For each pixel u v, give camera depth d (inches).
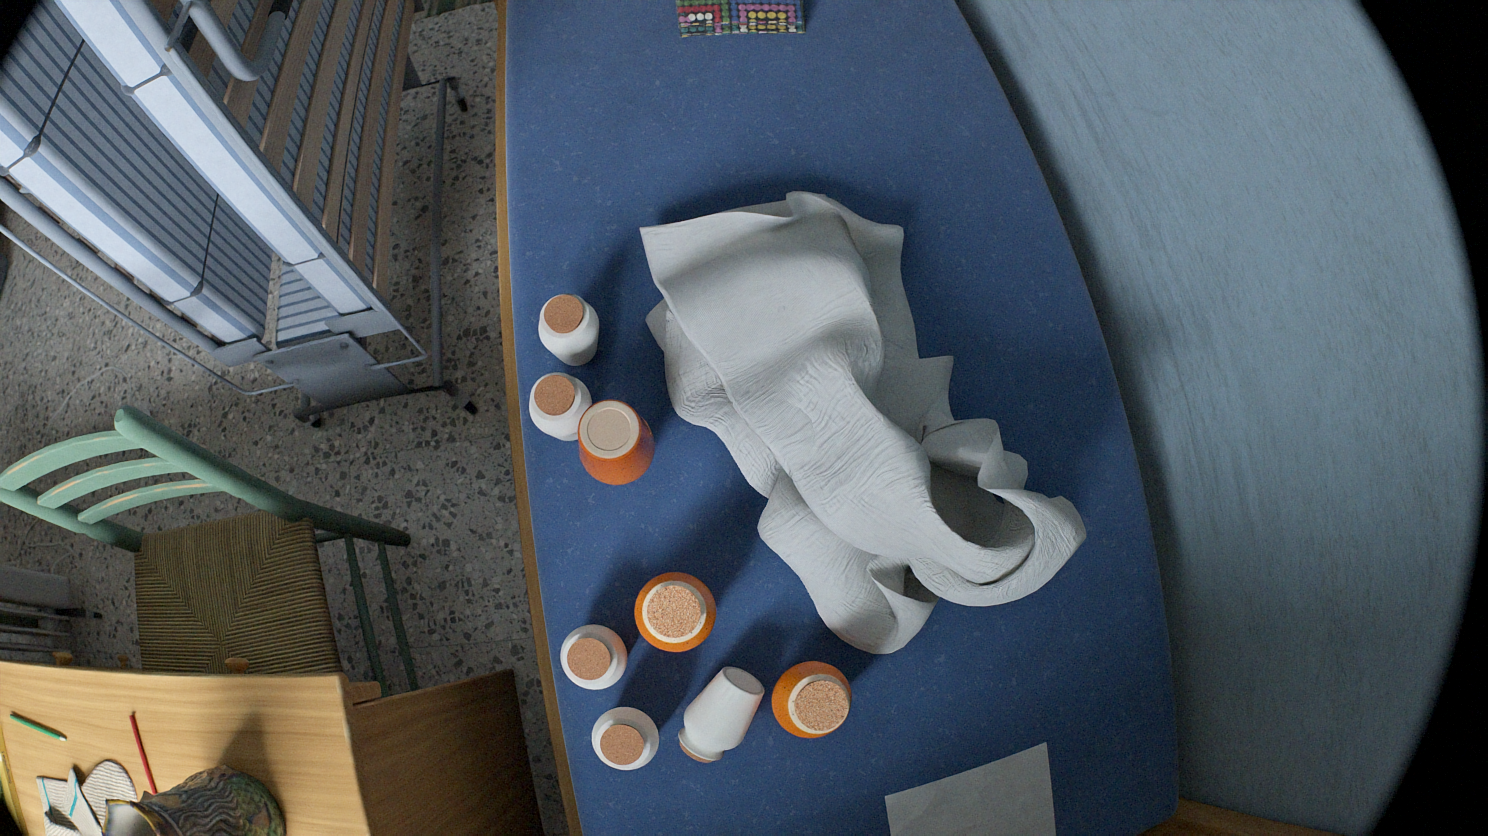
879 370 30.52
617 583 34.42
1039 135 46.98
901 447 27.88
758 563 34.75
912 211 39.99
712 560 34.76
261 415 55.07
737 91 42.16
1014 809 31.24
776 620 34.03
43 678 21.35
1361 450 21.57
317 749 21.72
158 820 14.60
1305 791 23.28
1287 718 26.19
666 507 35.41
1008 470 29.49
